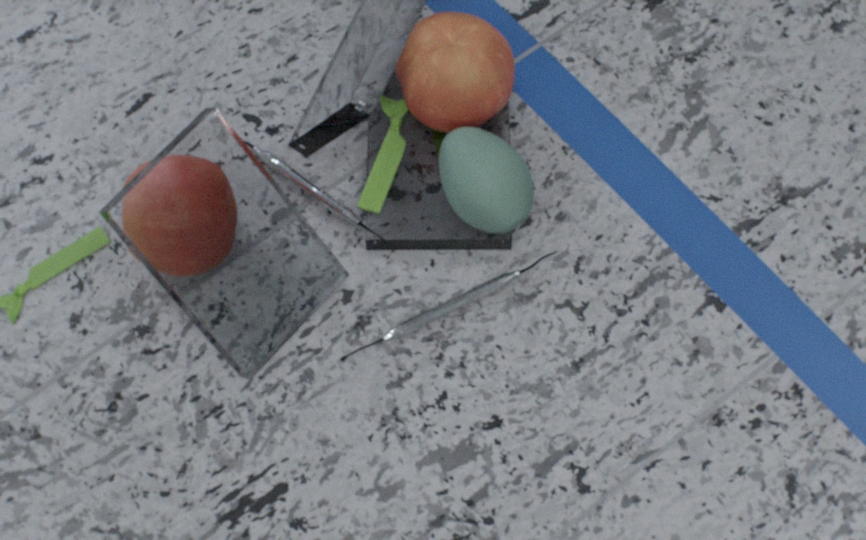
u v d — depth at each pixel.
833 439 1.021
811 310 1.067
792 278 1.079
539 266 1.083
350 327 1.060
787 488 1.004
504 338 1.057
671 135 1.135
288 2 1.192
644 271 1.081
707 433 1.023
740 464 1.013
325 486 1.005
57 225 1.098
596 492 1.004
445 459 1.015
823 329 1.060
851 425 1.025
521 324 1.062
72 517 0.993
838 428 1.025
